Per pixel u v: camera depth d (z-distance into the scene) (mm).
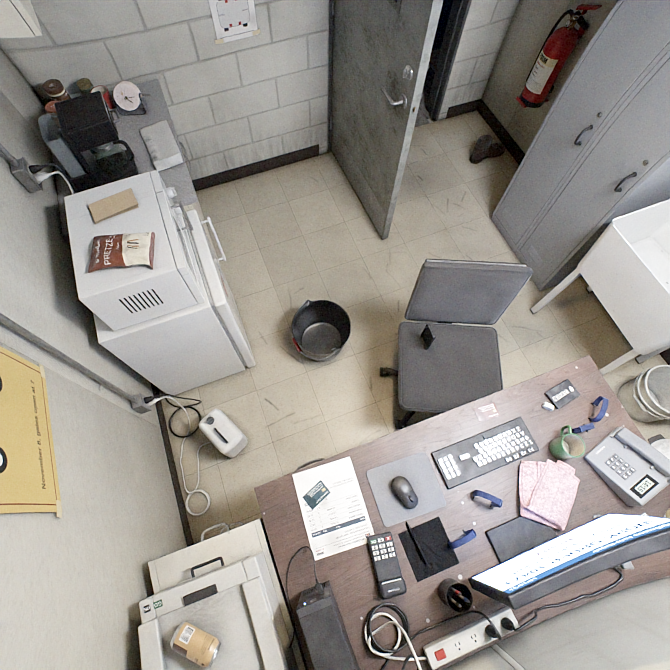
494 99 3033
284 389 2368
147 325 1614
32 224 1511
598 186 1933
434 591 1342
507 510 1437
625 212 1957
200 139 2615
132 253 1361
